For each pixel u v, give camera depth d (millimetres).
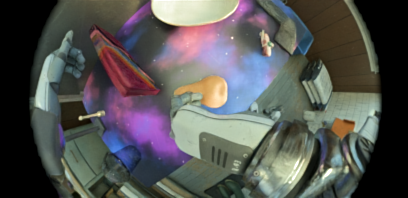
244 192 992
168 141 272
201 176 1062
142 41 260
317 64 758
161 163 275
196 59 264
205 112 85
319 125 809
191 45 262
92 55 222
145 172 277
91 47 198
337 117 581
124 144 273
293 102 1034
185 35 261
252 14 258
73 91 206
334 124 555
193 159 1051
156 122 270
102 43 129
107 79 264
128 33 258
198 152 85
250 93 268
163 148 273
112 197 502
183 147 96
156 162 275
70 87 183
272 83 1023
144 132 271
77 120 448
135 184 923
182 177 1063
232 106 269
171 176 1062
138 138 272
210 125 76
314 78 756
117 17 208
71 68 74
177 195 924
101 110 268
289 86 1026
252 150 57
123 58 174
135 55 262
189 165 1055
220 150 68
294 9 644
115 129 271
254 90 268
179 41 262
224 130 70
